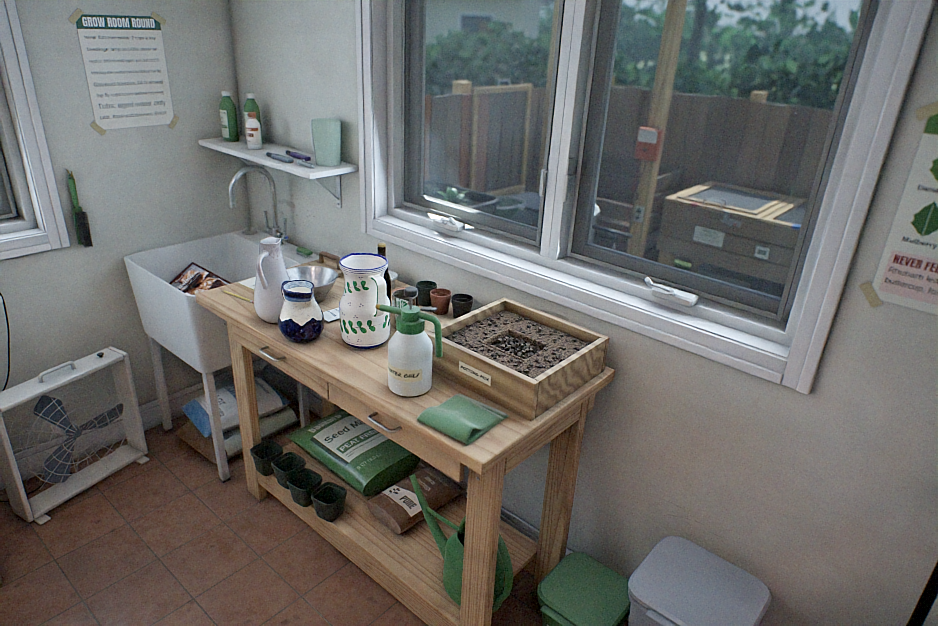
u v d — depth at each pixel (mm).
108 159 2476
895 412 1418
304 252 2647
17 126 2234
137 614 2060
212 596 2136
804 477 1599
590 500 2103
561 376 1638
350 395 1714
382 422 1759
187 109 2644
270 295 1940
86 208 2471
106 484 2602
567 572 1923
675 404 1784
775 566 1724
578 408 1797
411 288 1590
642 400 1853
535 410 1587
